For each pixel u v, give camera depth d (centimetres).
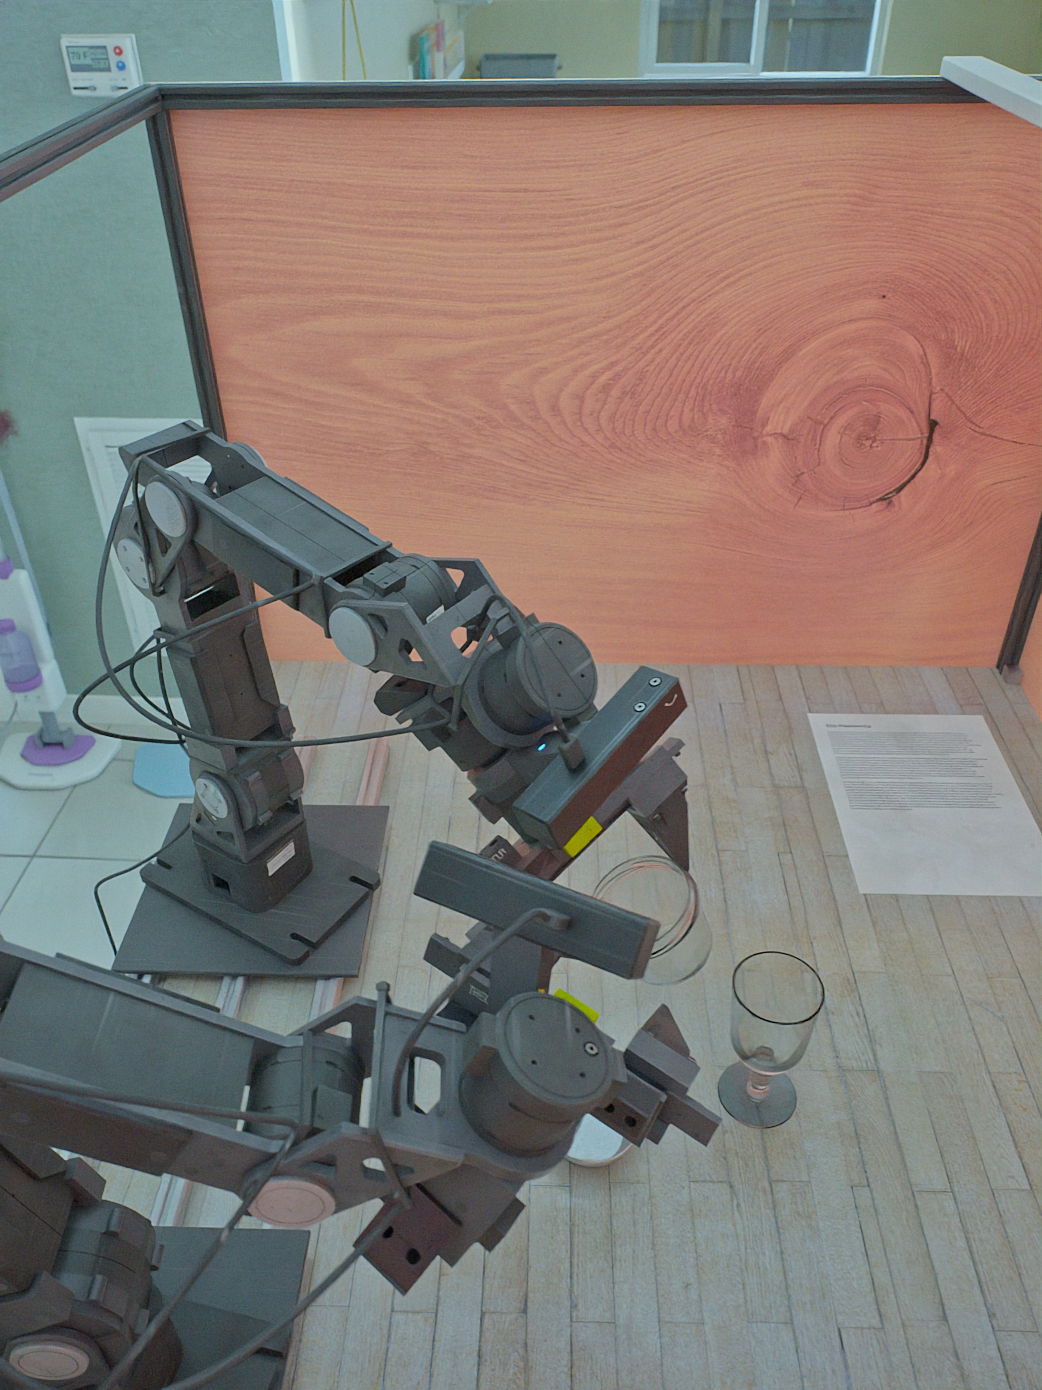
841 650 141.2
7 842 245.1
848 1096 92.3
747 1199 85.2
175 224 111.4
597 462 126.9
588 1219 84.1
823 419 123.0
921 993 100.7
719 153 107.3
